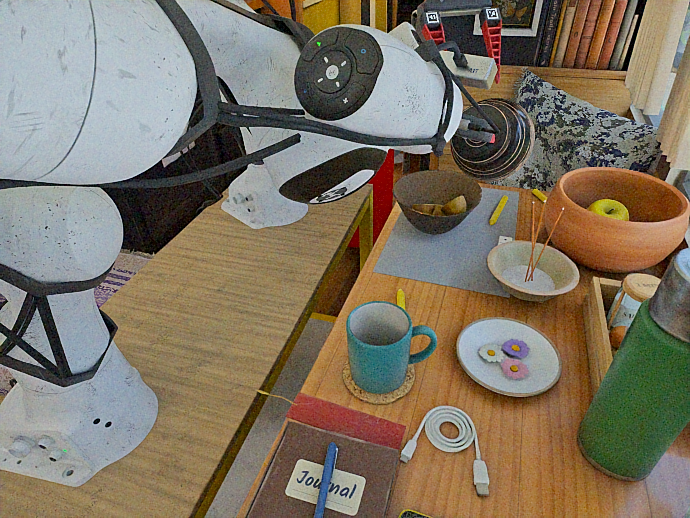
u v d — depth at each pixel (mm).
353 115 331
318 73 335
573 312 705
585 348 647
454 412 564
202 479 583
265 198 1020
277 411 1142
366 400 584
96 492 575
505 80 1299
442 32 712
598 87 1232
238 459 1044
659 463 510
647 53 1009
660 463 510
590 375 608
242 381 705
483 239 868
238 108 270
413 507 482
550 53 1277
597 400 485
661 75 966
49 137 188
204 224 1076
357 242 1969
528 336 652
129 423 610
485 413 569
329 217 1081
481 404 579
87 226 421
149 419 643
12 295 436
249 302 851
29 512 558
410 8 4752
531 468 511
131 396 613
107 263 456
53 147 193
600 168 815
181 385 703
